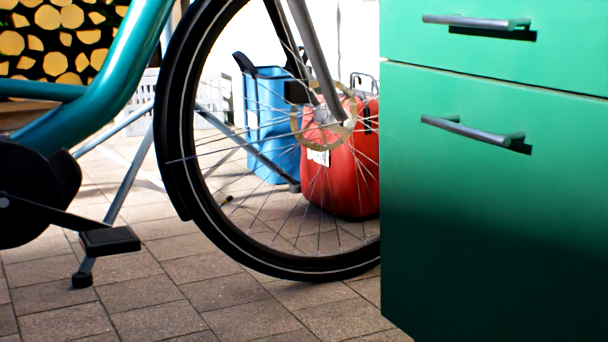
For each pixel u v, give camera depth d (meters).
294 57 1.624
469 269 1.065
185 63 1.496
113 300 1.690
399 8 1.136
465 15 0.997
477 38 0.981
